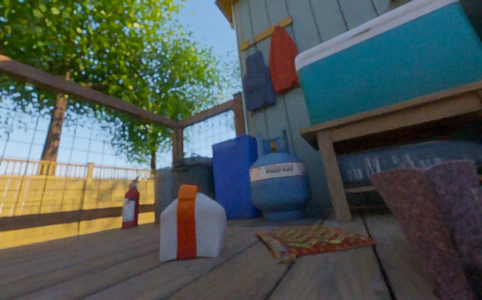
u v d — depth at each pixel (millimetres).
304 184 819
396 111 653
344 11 1452
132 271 388
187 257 424
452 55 597
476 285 179
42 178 4219
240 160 1177
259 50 1827
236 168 1182
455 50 596
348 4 1447
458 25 604
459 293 186
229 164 1216
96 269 426
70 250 696
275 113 1587
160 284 307
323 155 744
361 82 722
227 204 1167
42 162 4279
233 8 2165
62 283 361
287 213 801
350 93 735
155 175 1575
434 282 198
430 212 191
